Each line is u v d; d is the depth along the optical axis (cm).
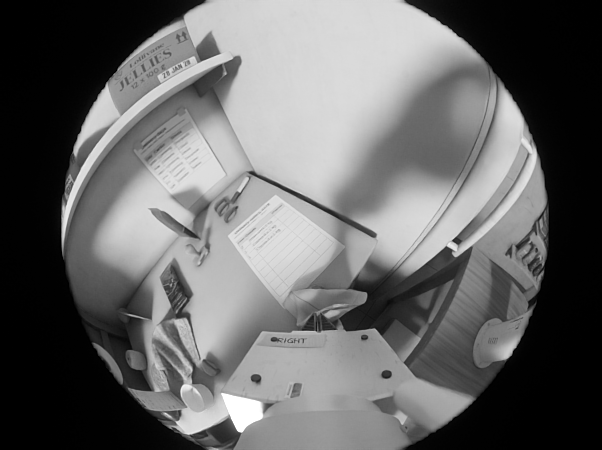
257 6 10.6
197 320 36.1
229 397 5.1
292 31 14.4
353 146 27.2
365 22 9.2
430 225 28.7
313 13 10.5
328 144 30.8
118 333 31.2
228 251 46.5
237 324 34.4
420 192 24.2
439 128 14.8
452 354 19.4
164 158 39.5
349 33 11.6
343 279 36.0
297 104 27.1
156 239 48.3
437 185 20.8
